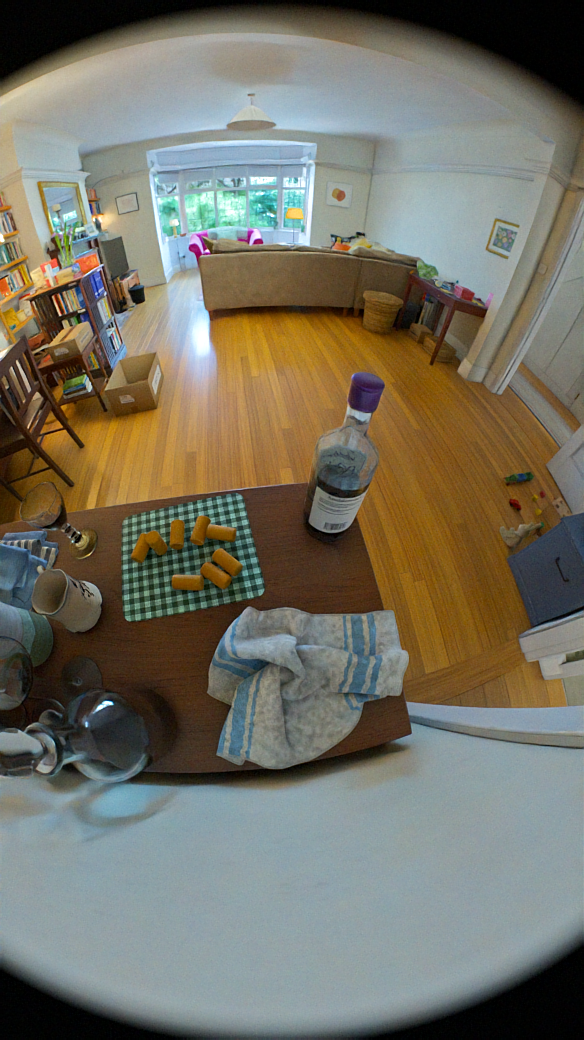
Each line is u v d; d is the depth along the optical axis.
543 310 1.321
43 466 1.584
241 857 0.124
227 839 0.151
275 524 0.479
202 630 0.389
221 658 0.339
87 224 1.783
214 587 0.421
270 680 0.321
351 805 0.188
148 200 2.483
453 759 0.220
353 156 2.109
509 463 1.669
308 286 2.428
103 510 0.489
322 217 3.136
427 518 1.411
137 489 1.478
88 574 0.424
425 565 1.276
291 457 1.599
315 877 0.095
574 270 1.389
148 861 0.109
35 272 1.196
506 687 0.953
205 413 1.798
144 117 0.921
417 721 0.406
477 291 1.876
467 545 1.331
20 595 0.380
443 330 1.965
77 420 1.816
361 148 1.962
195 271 4.301
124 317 2.955
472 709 0.332
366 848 0.117
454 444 1.722
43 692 0.319
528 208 0.780
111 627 0.383
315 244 3.586
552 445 1.848
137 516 0.481
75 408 1.900
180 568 0.435
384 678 0.325
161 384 1.978
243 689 0.327
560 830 0.052
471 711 0.325
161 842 0.138
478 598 1.183
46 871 0.064
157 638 0.380
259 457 1.596
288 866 0.110
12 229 1.059
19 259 1.304
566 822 0.055
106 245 2.480
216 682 0.339
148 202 2.513
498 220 1.194
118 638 0.375
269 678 0.324
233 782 0.290
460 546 1.328
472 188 1.202
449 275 2.134
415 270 2.231
